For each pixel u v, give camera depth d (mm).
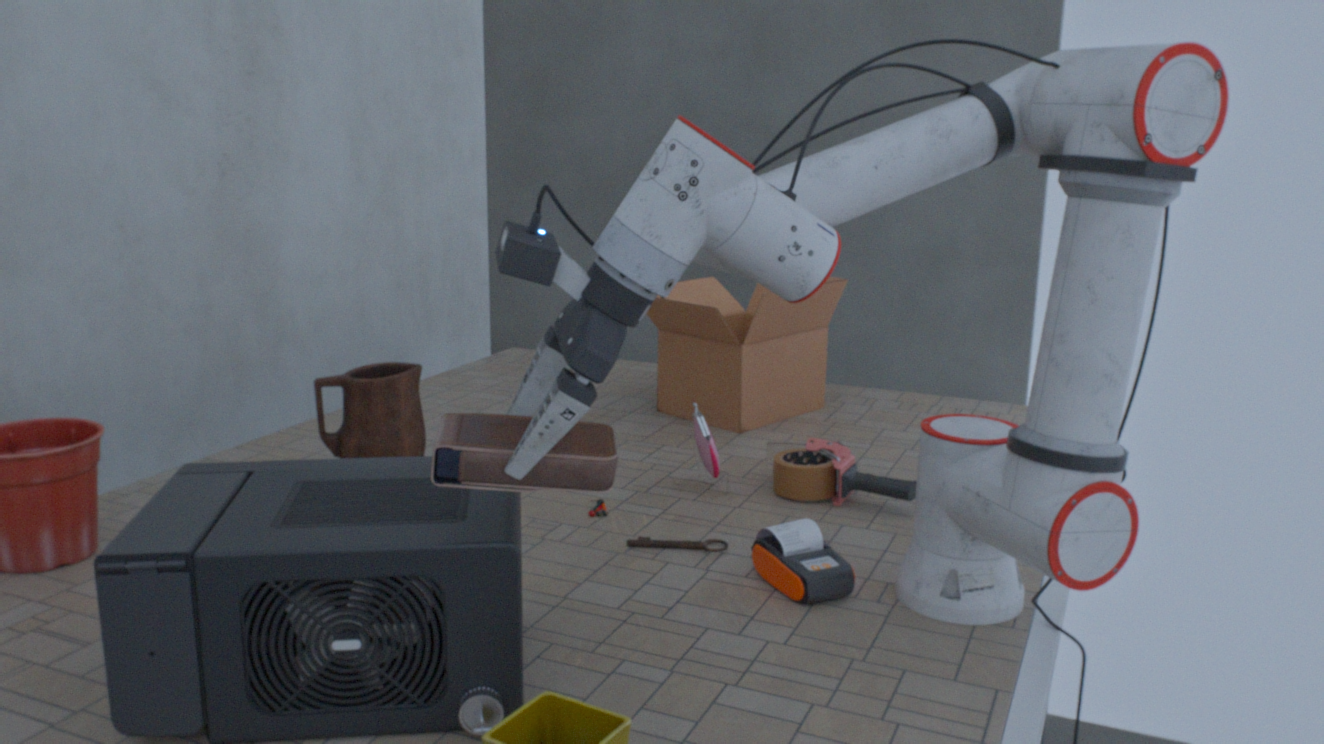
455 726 1014
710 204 924
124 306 1856
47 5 1671
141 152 1855
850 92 3893
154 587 950
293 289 2229
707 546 1462
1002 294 3834
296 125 2188
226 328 2073
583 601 1294
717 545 1466
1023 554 1132
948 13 3711
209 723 983
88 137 1759
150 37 1848
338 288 2356
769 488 1690
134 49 1821
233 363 2098
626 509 1593
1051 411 1108
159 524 1011
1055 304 1106
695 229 931
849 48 3863
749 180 945
